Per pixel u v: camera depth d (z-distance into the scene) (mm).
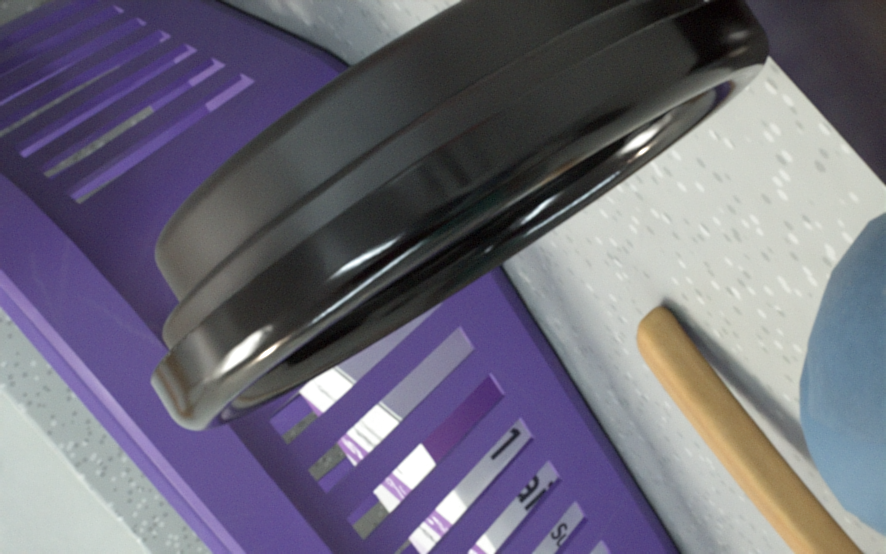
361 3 299
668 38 131
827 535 268
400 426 334
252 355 132
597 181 176
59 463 546
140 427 288
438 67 131
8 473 537
